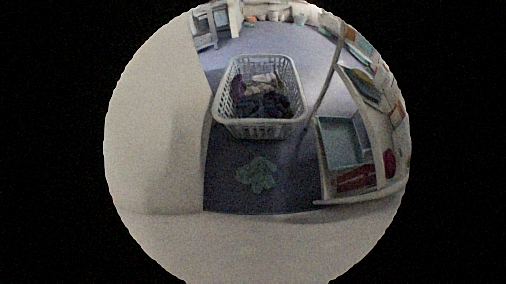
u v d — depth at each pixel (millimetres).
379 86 250
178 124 352
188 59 338
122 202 96
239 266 76
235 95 697
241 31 1604
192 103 434
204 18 1024
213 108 523
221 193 629
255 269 71
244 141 735
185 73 346
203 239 144
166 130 291
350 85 259
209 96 598
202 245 118
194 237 143
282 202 602
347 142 564
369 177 289
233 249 122
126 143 142
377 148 185
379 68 193
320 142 574
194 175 453
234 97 710
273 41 1298
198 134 501
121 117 118
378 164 179
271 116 579
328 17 1042
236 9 977
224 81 610
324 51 1233
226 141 740
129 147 152
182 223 210
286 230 224
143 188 183
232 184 646
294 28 1760
